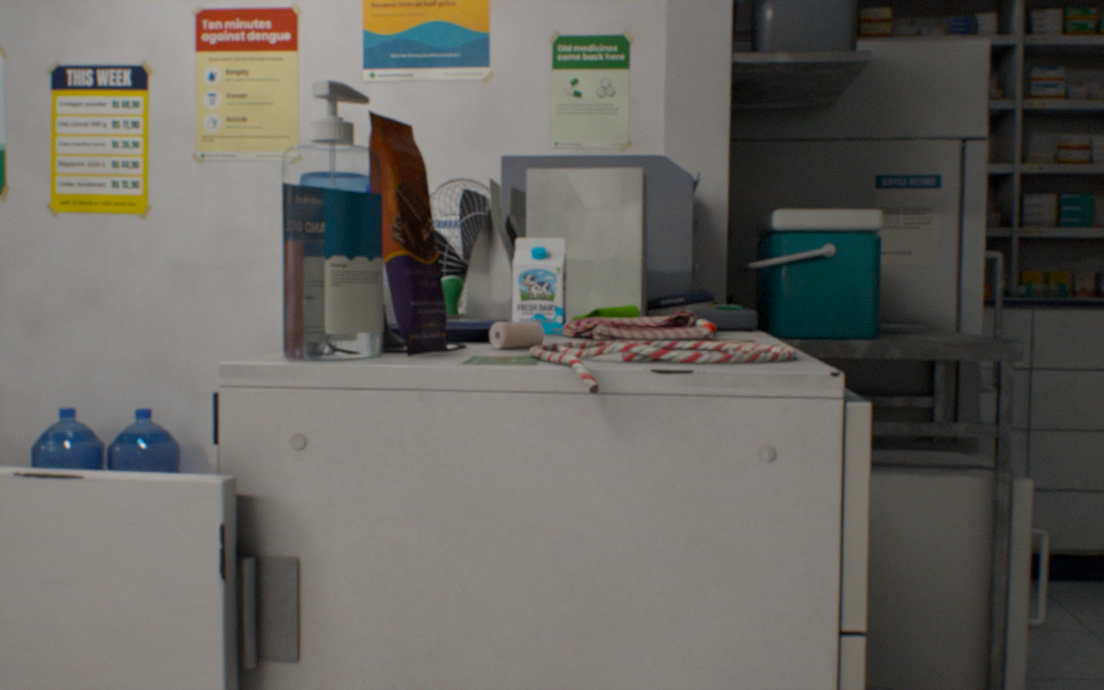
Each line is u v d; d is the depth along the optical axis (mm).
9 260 4364
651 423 744
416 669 772
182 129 4251
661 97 4037
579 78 4063
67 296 4344
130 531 755
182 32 4229
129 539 756
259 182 4229
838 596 736
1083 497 3513
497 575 762
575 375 748
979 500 2040
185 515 748
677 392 740
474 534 762
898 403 2515
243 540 781
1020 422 3522
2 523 770
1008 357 1988
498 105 4107
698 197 2020
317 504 774
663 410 742
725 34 1998
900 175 2514
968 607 2053
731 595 744
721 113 2007
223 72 4216
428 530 766
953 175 2501
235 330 4274
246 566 766
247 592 767
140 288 4308
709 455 740
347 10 4151
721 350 955
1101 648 2901
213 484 744
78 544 762
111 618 761
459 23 4103
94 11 4265
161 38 4240
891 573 2066
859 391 2553
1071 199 3692
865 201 2527
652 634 752
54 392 4374
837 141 2526
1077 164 3663
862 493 733
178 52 4235
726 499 741
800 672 742
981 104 2485
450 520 763
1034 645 2931
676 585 748
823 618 738
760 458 736
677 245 1756
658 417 743
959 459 2247
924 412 2539
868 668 2081
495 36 4093
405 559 769
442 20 4109
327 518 773
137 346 4323
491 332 964
